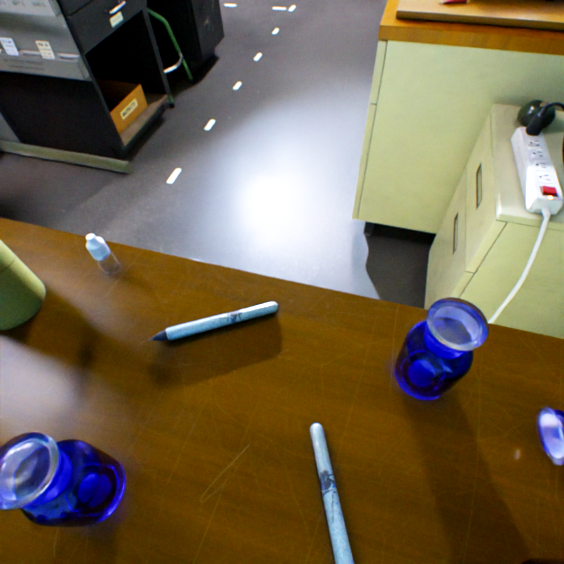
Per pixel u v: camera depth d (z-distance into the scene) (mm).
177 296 439
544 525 297
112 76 1930
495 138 826
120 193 1663
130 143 1829
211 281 450
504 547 290
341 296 432
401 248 1421
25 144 1822
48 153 1780
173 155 1812
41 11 1231
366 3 2852
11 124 1766
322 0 2919
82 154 1753
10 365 395
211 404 364
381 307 421
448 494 313
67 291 449
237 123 1953
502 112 883
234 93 2134
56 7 1228
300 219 1529
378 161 1158
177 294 441
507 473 320
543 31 817
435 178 1149
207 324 402
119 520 309
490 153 836
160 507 314
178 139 1889
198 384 376
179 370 385
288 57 2372
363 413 354
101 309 432
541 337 393
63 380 383
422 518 303
